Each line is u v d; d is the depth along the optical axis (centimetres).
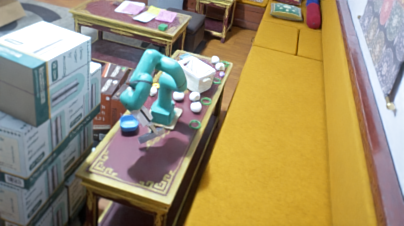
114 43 382.2
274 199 187.3
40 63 136.4
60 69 147.4
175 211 208.5
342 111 206.9
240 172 200.6
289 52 350.7
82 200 213.4
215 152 212.5
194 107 216.9
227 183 192.4
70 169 196.1
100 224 195.0
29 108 141.3
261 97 270.8
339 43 269.3
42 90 140.5
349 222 148.9
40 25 164.3
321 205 188.2
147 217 203.5
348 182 163.1
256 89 280.0
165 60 180.8
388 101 155.9
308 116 257.4
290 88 288.6
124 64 346.9
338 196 175.2
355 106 187.2
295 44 368.4
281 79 299.5
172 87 195.1
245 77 294.4
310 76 311.2
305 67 325.1
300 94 282.5
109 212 202.7
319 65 333.0
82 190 210.4
